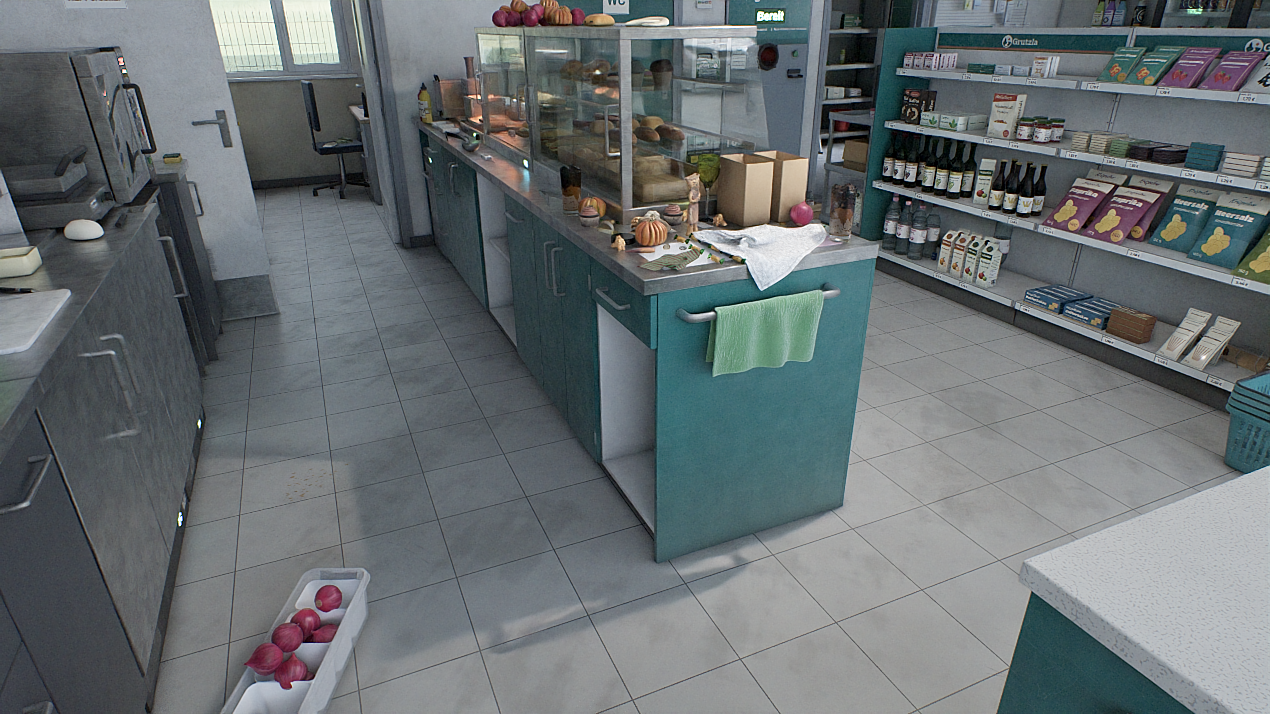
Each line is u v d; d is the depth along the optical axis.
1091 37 3.539
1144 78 3.109
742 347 1.888
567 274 2.414
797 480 2.290
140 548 1.790
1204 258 3.012
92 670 1.382
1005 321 3.855
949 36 4.290
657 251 2.007
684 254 1.970
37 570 1.240
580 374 2.481
